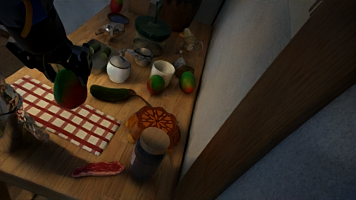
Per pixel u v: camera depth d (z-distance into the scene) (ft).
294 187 0.734
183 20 4.299
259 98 1.120
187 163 2.184
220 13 4.943
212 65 3.100
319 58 0.825
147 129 1.885
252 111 1.131
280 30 1.366
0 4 0.880
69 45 1.265
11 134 1.809
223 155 1.256
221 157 1.272
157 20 3.700
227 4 4.404
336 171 0.627
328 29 0.858
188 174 1.823
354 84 0.698
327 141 0.691
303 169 0.729
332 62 0.755
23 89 2.506
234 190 1.075
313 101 0.763
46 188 1.883
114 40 3.725
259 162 0.966
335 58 0.752
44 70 1.457
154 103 2.907
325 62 0.786
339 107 0.707
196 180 1.554
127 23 4.122
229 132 1.308
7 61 6.929
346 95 0.705
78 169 1.994
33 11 0.946
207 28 4.960
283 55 1.085
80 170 1.992
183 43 3.805
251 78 1.459
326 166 0.660
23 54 1.374
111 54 3.416
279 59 1.104
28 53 1.433
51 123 2.290
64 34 1.204
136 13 4.583
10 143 1.894
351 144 0.622
